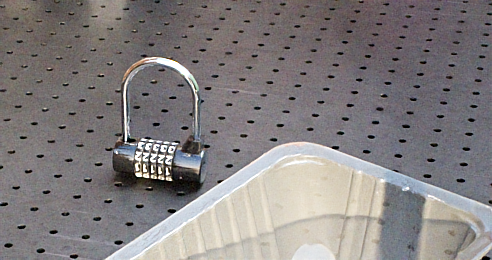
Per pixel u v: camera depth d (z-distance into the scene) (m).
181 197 0.881
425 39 1.099
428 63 1.056
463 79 1.028
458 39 1.096
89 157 0.936
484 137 0.942
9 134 0.972
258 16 1.155
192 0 1.194
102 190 0.893
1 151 0.948
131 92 1.028
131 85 1.039
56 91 1.034
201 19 1.153
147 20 1.156
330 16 1.149
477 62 1.055
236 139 0.952
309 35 1.114
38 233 0.847
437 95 1.005
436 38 1.100
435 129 0.957
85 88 1.037
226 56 1.082
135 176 0.909
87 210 0.871
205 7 1.183
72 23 1.155
